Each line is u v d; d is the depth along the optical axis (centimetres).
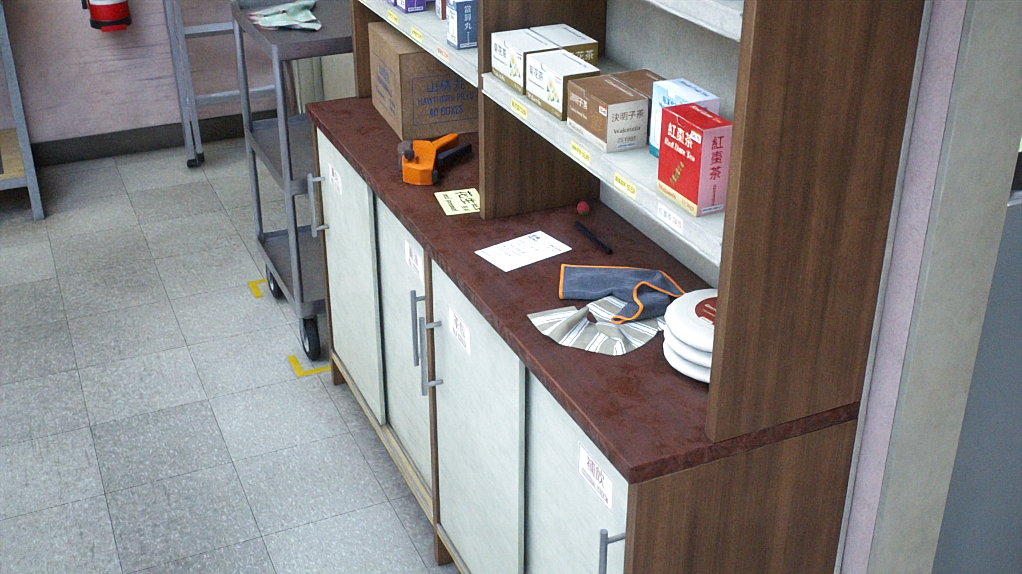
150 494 274.8
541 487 194.3
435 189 234.6
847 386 163.2
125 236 402.0
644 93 174.2
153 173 453.2
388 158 249.8
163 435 296.2
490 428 205.9
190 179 447.6
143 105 467.0
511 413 194.7
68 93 453.0
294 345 336.0
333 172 276.4
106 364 326.9
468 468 222.0
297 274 311.2
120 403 309.3
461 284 200.3
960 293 155.1
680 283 197.9
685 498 158.6
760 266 146.8
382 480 279.3
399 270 248.2
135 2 449.6
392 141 259.0
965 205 148.4
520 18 206.7
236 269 379.3
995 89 142.1
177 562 253.6
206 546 258.2
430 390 233.3
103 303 358.9
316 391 314.3
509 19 205.9
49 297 362.5
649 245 211.2
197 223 411.4
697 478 158.0
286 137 294.1
